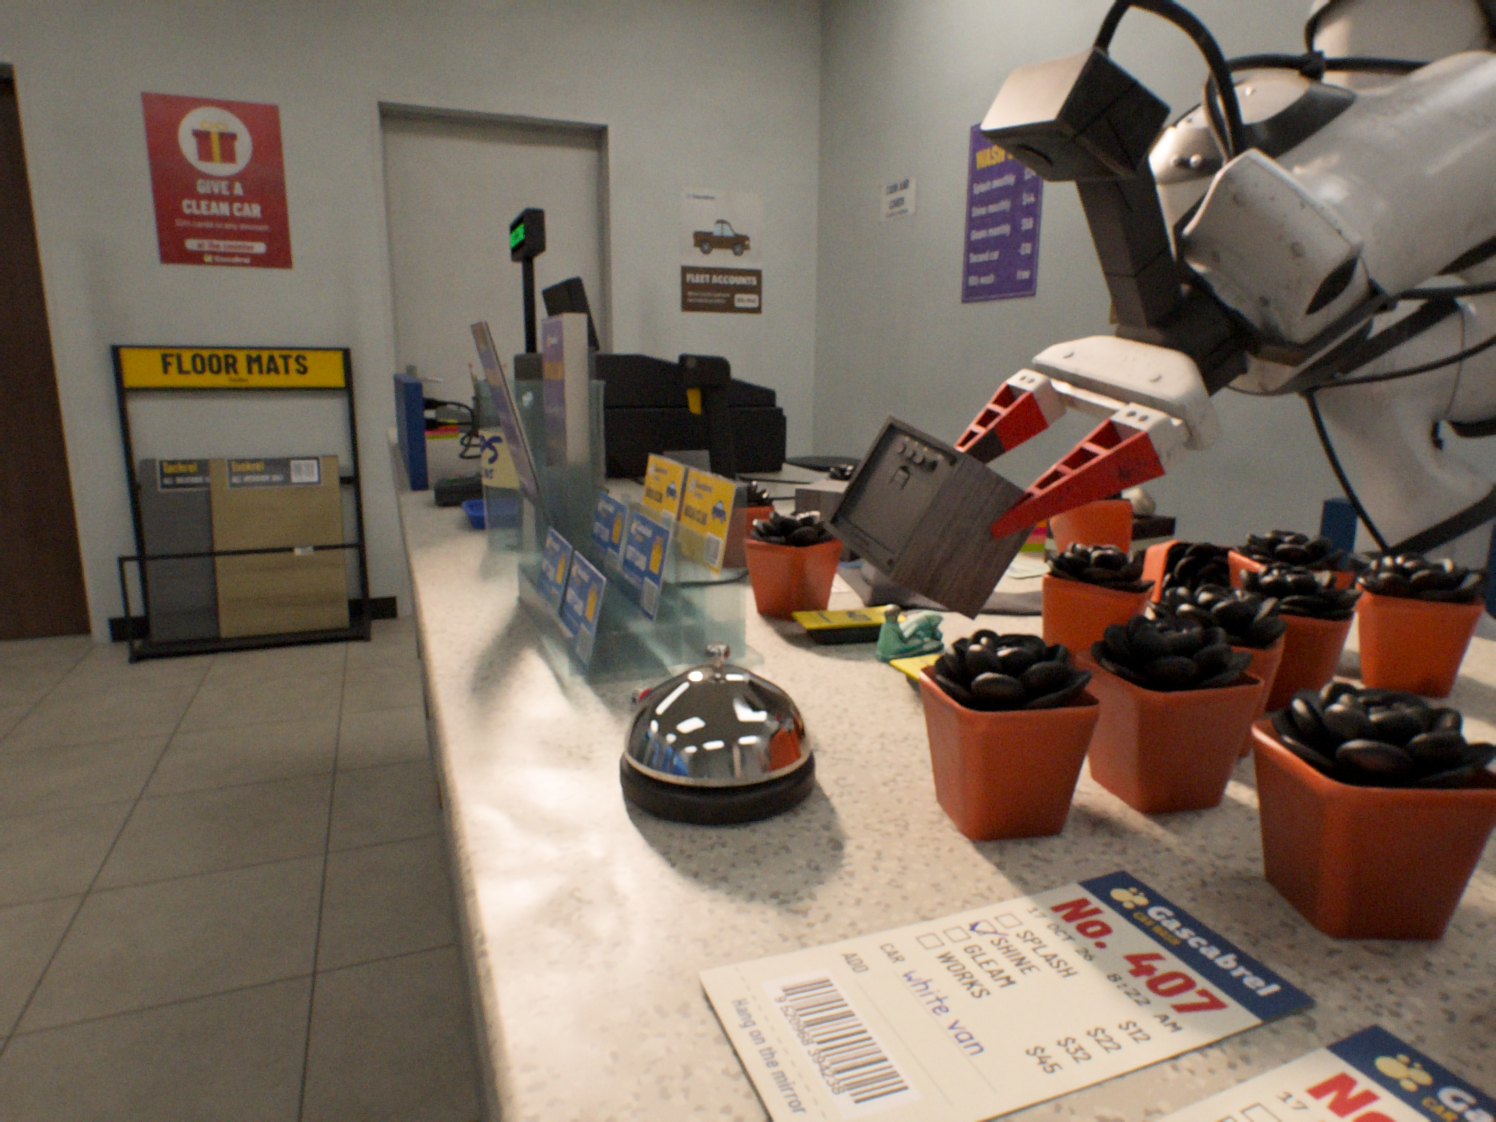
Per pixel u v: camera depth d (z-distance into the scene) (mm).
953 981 274
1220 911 311
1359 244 375
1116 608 509
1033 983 273
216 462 3621
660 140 4089
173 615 3569
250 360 3644
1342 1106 228
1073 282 2840
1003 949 289
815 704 497
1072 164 409
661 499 667
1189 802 379
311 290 3703
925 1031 253
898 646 563
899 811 378
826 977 274
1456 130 422
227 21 3437
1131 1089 234
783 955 284
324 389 3760
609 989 269
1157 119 386
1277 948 291
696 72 4091
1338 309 421
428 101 3728
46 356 3556
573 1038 250
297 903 1920
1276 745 310
